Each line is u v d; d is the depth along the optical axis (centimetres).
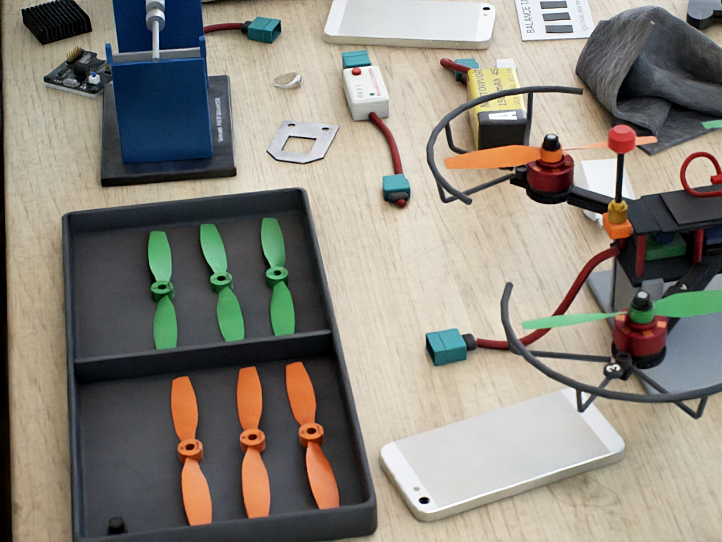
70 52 138.2
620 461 100.3
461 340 107.4
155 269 114.2
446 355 107.1
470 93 126.2
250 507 97.1
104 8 143.6
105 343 109.4
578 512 97.3
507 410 102.8
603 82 127.5
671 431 102.2
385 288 113.5
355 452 100.3
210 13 142.4
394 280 114.1
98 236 118.2
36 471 101.2
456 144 126.4
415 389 105.7
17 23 142.1
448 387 105.8
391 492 98.9
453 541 95.8
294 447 101.5
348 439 101.8
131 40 128.9
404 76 133.9
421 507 96.8
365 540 96.1
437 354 106.8
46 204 122.1
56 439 103.2
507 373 106.6
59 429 103.9
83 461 101.0
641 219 103.5
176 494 98.8
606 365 96.4
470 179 122.9
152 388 105.9
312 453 100.2
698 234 103.1
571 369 106.7
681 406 93.9
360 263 115.7
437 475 98.8
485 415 102.5
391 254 116.3
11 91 133.9
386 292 113.2
